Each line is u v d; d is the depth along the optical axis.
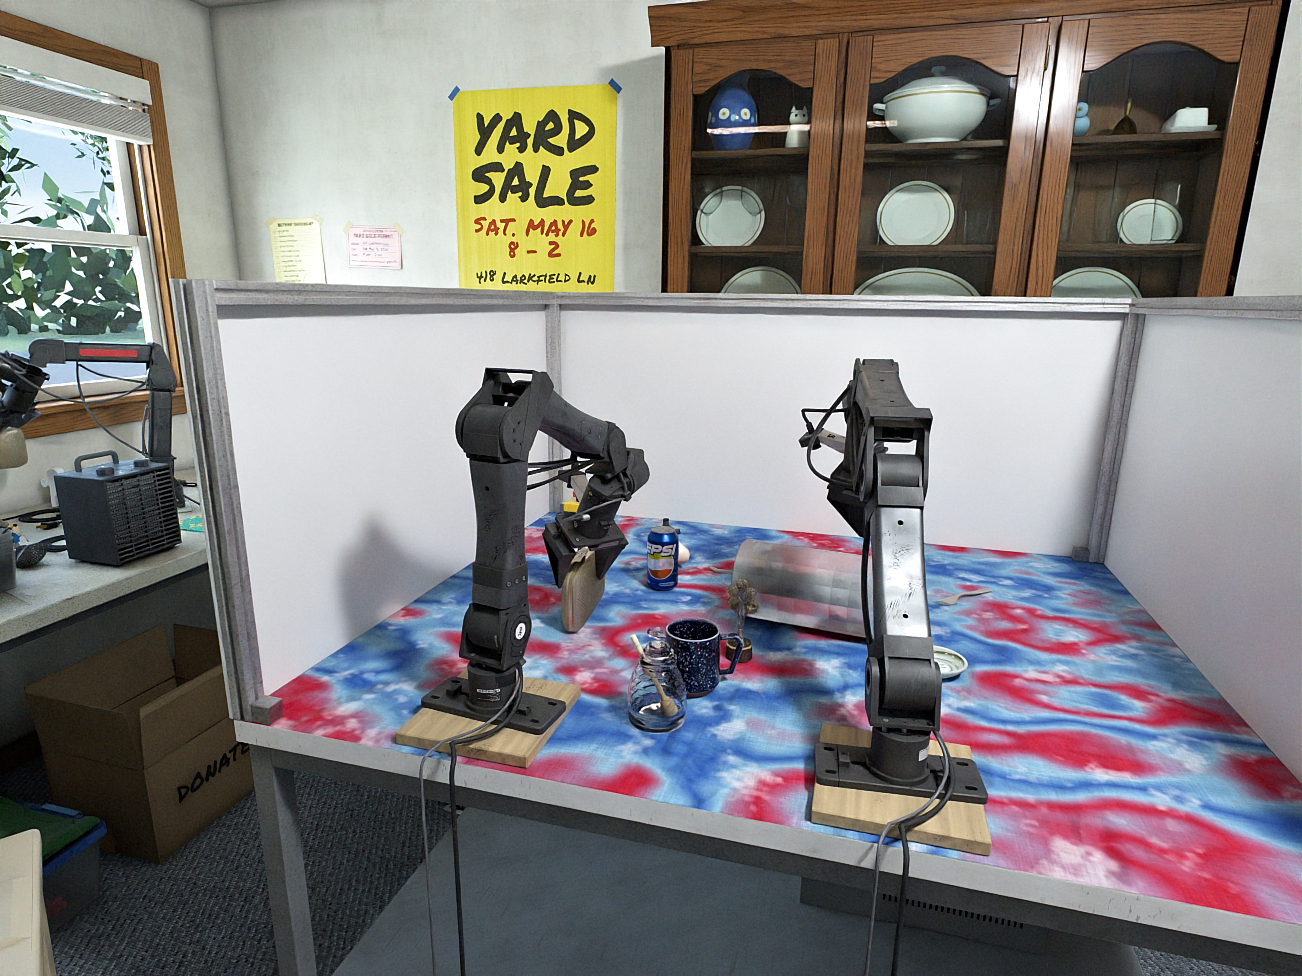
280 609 1.098
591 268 2.447
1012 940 1.330
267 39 2.570
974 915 1.338
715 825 0.858
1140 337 1.572
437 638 1.278
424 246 2.590
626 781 0.906
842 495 1.242
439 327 1.446
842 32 1.818
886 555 0.935
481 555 0.990
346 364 1.195
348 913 1.681
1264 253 1.955
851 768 0.891
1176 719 1.059
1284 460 1.011
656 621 1.358
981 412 1.717
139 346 1.985
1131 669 1.203
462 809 2.027
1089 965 1.303
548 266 2.485
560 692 1.073
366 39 2.476
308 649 1.162
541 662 1.199
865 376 1.118
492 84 2.397
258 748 1.041
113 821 1.827
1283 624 0.982
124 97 2.295
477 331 1.589
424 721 0.995
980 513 1.768
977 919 1.338
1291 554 0.977
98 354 1.932
